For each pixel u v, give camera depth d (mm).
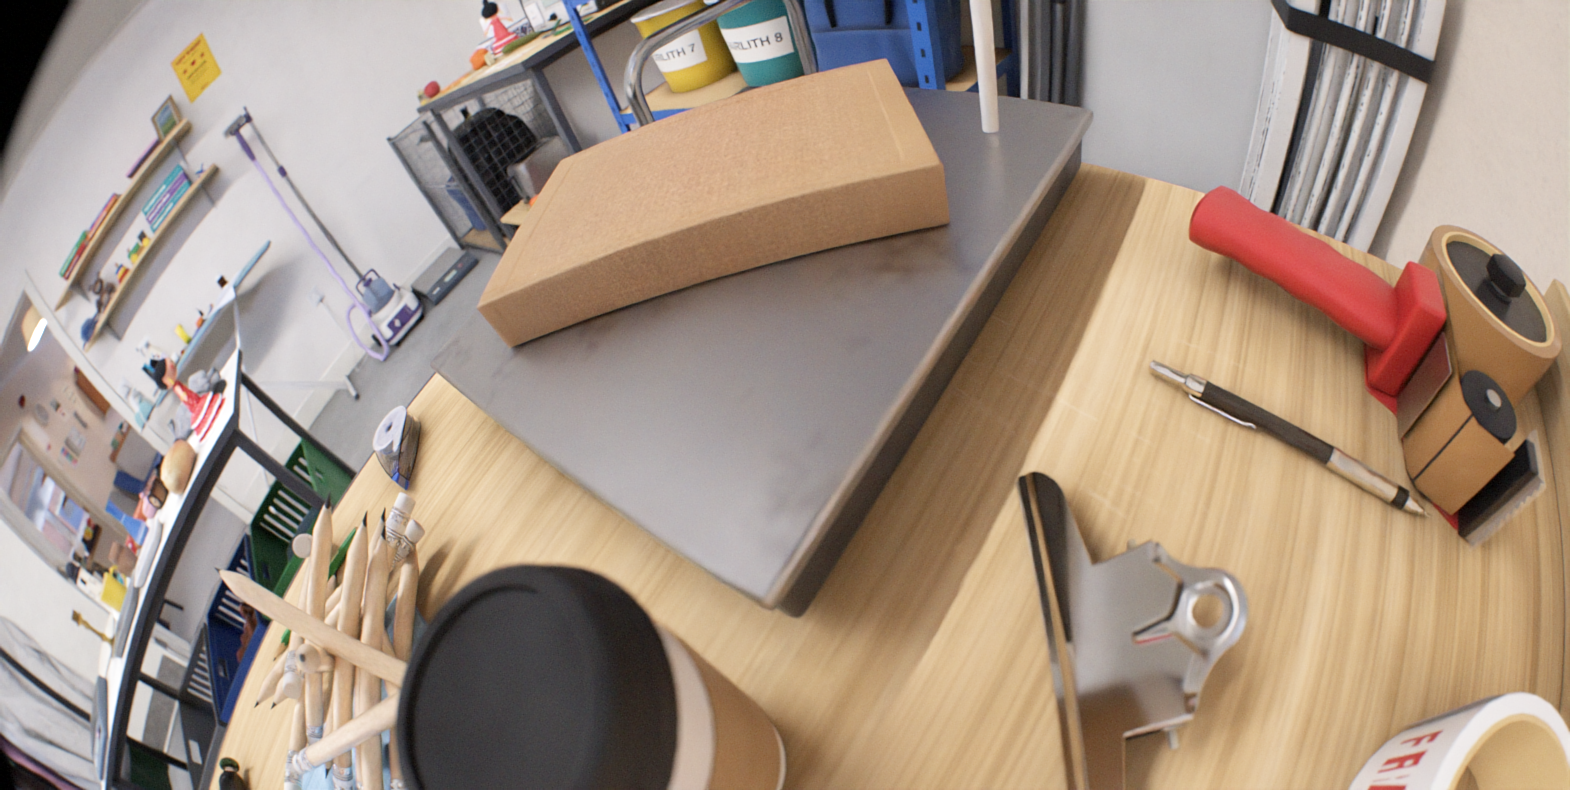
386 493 271
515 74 1062
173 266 1013
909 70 927
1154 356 224
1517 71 162
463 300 2154
